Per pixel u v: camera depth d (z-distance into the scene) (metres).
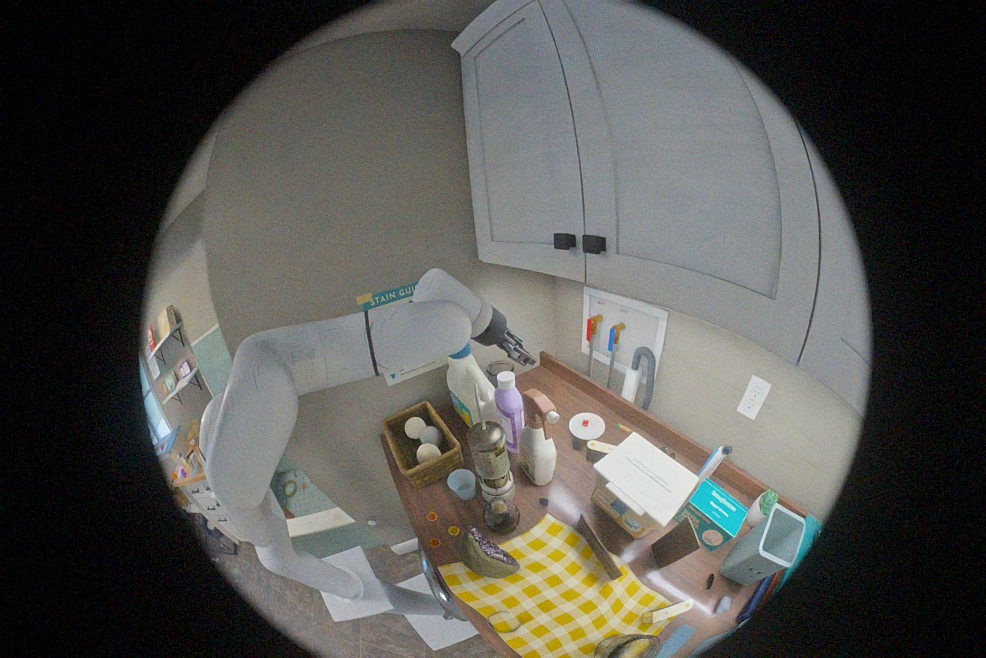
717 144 0.117
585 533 0.377
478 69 0.325
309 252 0.436
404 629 0.491
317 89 0.195
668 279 0.256
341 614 0.177
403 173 0.494
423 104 0.412
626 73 0.137
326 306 0.513
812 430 0.169
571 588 0.284
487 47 0.252
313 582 0.173
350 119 0.328
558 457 0.610
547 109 0.273
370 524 0.803
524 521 0.452
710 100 0.079
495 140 0.423
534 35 0.159
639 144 0.205
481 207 0.559
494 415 0.700
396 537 0.944
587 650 0.127
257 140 0.169
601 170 0.268
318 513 0.836
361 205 0.471
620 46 0.099
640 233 0.273
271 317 0.418
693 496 0.328
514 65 0.254
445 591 0.453
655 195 0.228
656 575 0.251
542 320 0.951
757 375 0.352
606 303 0.738
